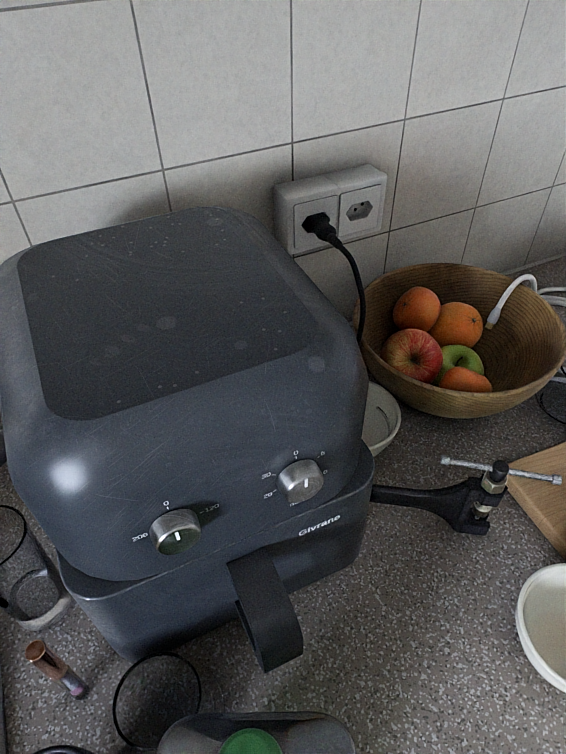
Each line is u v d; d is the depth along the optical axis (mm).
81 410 319
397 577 558
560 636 506
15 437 321
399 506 616
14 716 477
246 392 336
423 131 661
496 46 626
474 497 542
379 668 498
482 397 577
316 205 616
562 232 920
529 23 624
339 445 379
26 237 542
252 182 608
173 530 330
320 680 492
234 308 385
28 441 317
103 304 391
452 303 724
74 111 486
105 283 409
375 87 595
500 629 520
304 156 615
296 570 489
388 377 618
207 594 443
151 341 361
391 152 662
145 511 328
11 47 436
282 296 393
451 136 684
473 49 615
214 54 504
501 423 697
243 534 401
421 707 475
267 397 337
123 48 470
